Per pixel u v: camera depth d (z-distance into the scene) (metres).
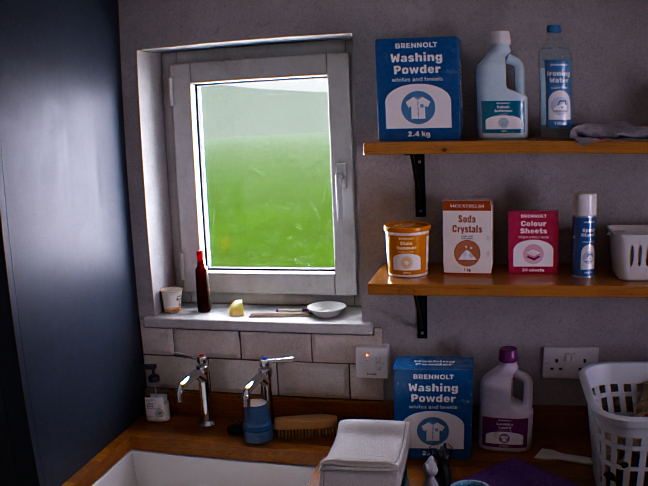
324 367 2.073
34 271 1.668
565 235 1.863
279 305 2.241
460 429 1.819
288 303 2.237
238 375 2.139
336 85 2.055
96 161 1.934
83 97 1.858
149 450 2.039
